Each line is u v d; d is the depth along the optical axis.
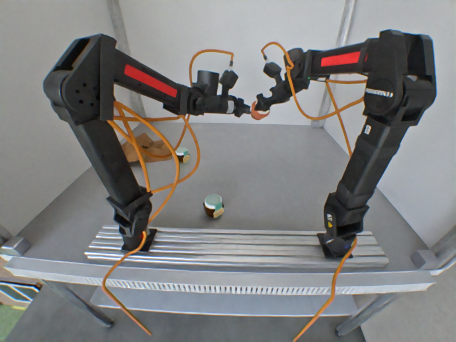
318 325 0.895
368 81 0.274
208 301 0.788
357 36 0.819
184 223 0.558
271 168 0.801
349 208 0.373
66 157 0.675
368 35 0.743
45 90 0.257
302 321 0.911
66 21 0.632
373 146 0.296
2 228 0.437
